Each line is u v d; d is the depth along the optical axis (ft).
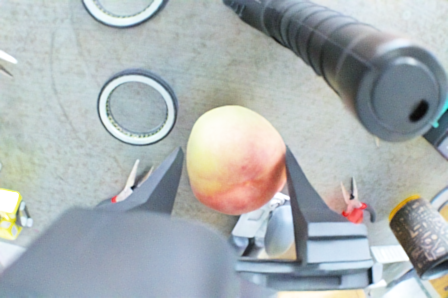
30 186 0.802
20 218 0.807
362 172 0.892
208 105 0.686
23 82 0.578
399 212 1.015
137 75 0.584
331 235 0.325
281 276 0.385
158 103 0.669
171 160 0.568
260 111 0.709
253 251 0.959
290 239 0.748
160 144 0.745
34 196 0.833
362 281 0.337
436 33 0.584
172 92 0.627
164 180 0.538
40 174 0.773
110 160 0.764
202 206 0.915
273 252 0.789
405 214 0.981
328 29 0.265
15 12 0.471
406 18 0.557
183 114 0.695
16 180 0.780
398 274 1.383
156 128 0.701
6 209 0.724
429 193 1.047
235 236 0.943
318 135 0.773
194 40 0.580
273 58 0.622
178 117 0.699
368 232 1.163
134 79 0.587
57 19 0.500
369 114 0.227
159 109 0.680
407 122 0.242
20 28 0.494
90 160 0.757
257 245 0.940
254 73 0.642
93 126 0.688
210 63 0.618
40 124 0.662
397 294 6.046
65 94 0.620
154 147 0.750
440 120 0.673
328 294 1.124
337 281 0.358
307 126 0.751
